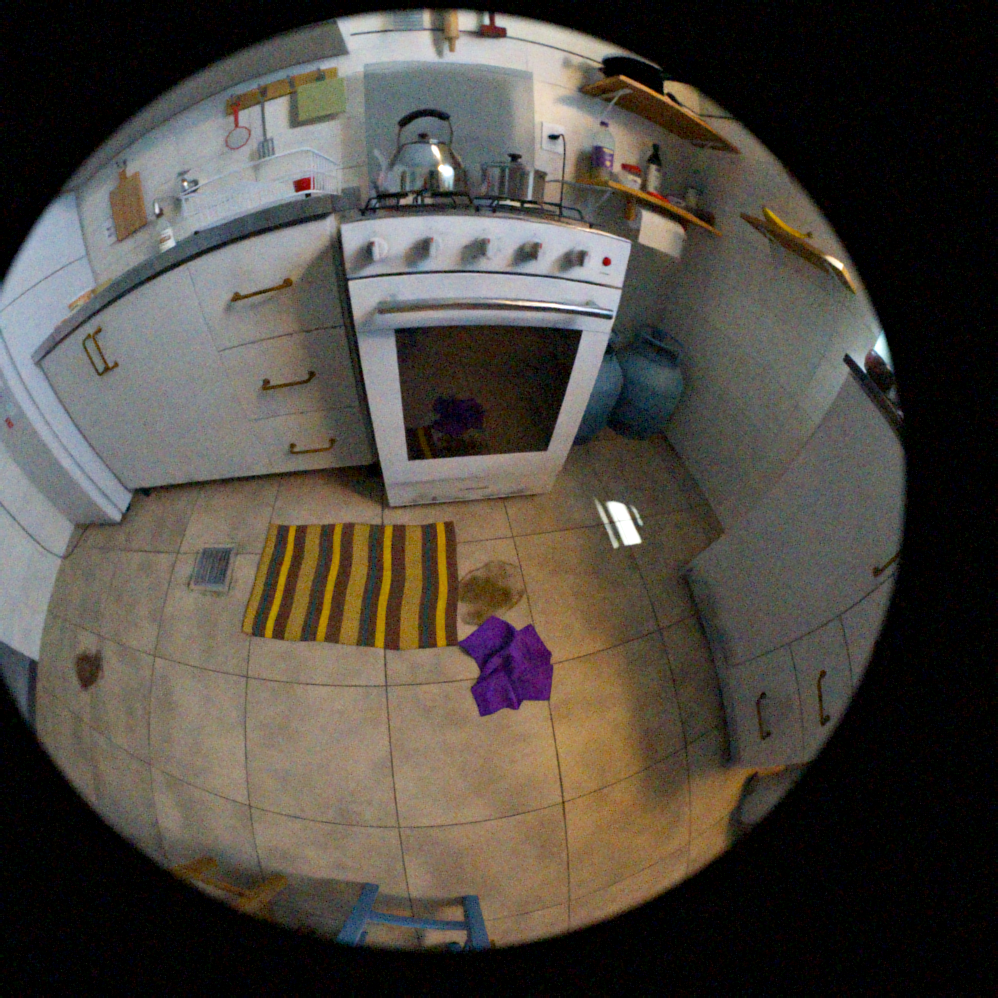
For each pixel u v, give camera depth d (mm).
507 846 355
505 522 966
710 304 772
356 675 675
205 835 267
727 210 457
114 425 684
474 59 283
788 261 321
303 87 308
